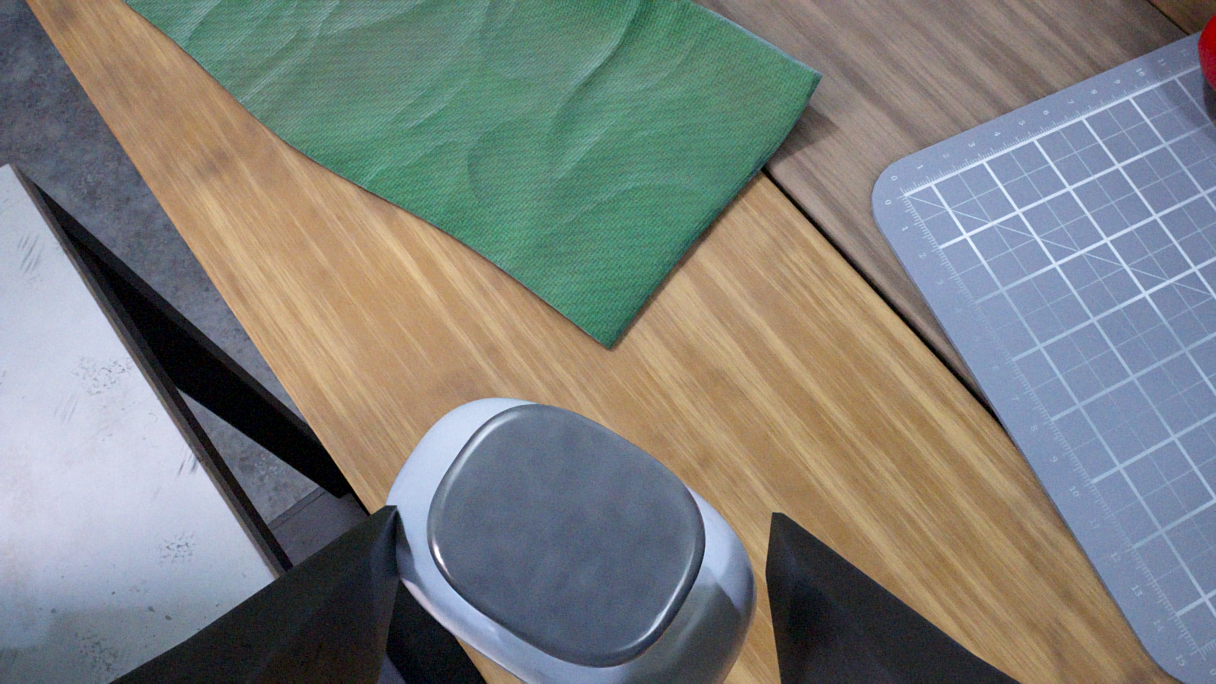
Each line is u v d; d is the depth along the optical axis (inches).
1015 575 12.18
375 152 14.11
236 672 3.19
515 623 3.62
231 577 12.66
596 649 3.59
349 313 13.27
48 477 13.08
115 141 48.31
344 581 3.91
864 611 3.77
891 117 14.72
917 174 14.25
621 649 3.59
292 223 13.76
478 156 14.10
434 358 13.06
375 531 4.44
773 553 4.75
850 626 3.65
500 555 3.69
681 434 12.76
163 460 13.22
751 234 13.90
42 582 12.56
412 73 14.62
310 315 13.24
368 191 13.99
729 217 13.99
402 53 14.75
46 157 47.86
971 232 13.92
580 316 13.20
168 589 12.58
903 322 13.49
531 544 3.71
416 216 13.86
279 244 13.63
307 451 30.16
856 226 14.00
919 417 12.94
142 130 14.28
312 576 3.94
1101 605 12.07
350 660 4.05
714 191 14.00
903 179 14.21
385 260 13.59
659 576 3.68
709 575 4.67
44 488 13.03
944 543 12.31
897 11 15.50
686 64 14.65
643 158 14.18
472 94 14.55
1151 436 12.83
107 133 48.47
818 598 3.98
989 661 11.78
